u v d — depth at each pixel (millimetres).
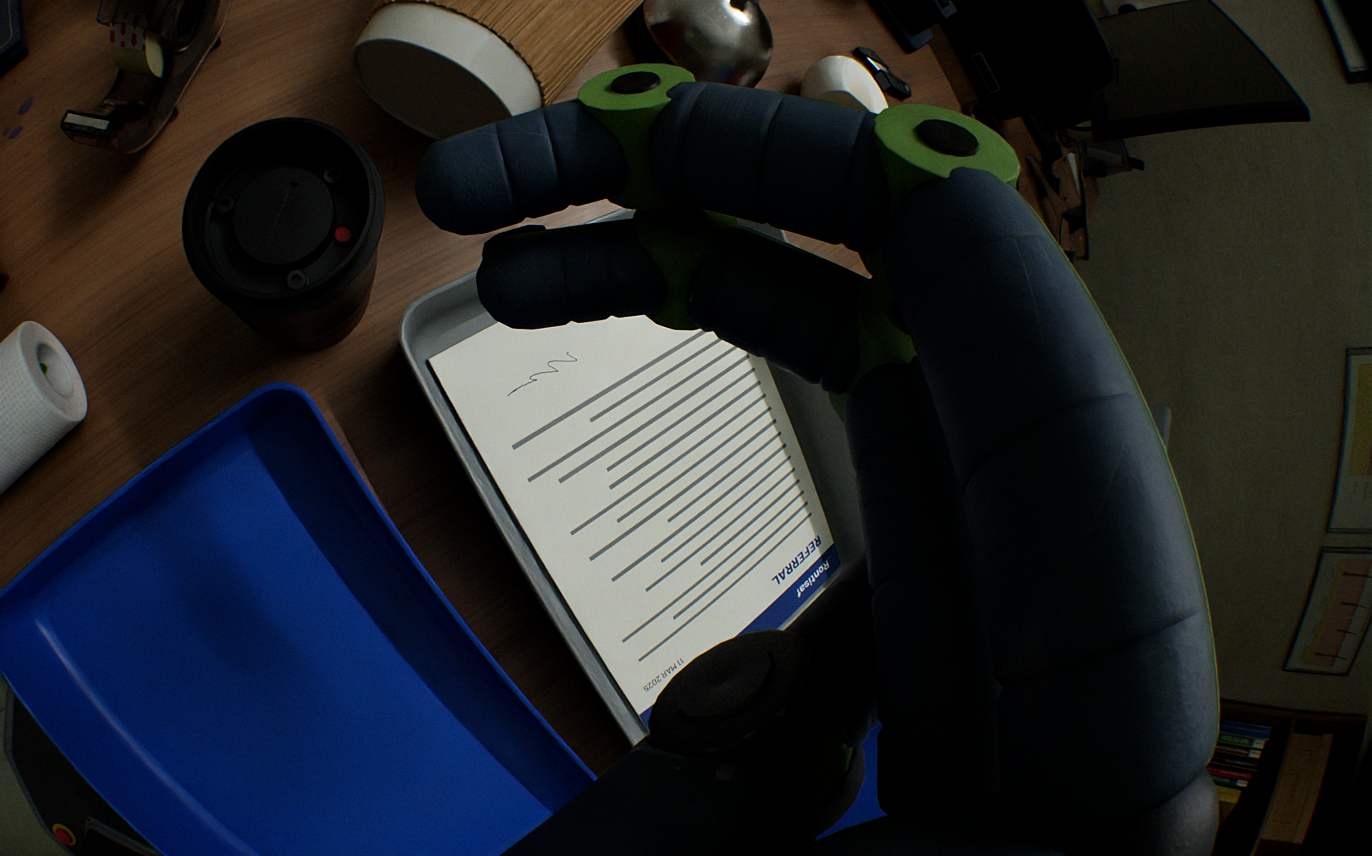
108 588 158
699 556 252
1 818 487
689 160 55
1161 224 563
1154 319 660
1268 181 275
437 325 210
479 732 214
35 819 540
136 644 161
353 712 194
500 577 222
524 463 221
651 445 242
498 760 216
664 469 245
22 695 110
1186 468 666
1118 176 611
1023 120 481
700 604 252
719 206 58
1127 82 303
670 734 51
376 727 197
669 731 52
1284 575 370
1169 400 678
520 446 220
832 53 316
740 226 67
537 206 64
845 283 59
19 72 130
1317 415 273
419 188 63
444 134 207
